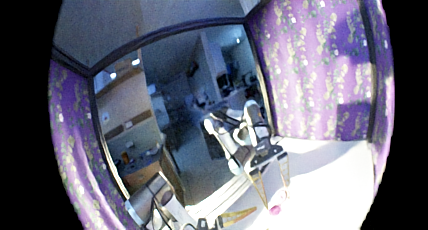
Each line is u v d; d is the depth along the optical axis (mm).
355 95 204
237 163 463
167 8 1547
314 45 412
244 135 412
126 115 1199
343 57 253
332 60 331
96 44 765
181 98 6376
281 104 757
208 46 3197
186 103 5945
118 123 1095
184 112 6385
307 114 557
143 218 126
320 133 464
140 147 1266
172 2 1487
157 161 936
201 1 1854
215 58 3256
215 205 454
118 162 804
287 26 536
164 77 4691
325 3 261
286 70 651
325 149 379
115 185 229
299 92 583
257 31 765
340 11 191
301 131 617
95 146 190
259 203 398
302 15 421
